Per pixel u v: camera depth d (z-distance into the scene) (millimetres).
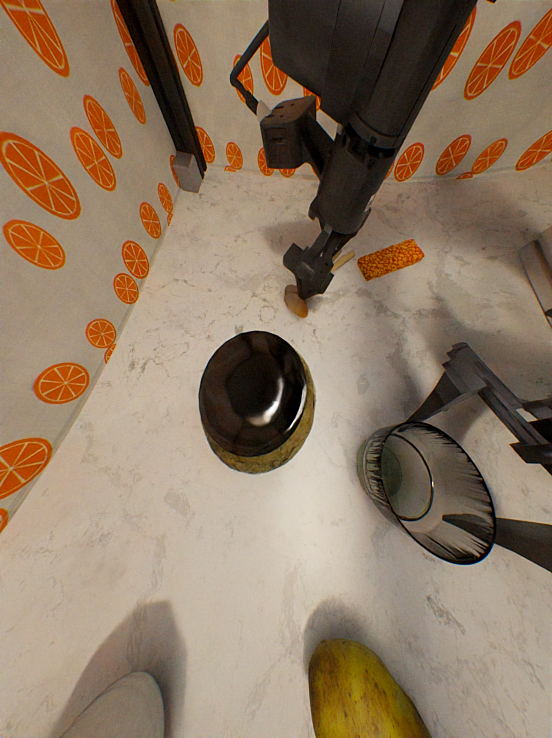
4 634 211
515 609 213
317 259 210
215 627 202
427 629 205
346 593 209
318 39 127
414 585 213
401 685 195
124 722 154
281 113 190
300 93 363
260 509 232
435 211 412
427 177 437
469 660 201
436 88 356
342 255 364
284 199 431
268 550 219
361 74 130
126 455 253
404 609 208
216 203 424
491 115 380
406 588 212
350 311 330
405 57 126
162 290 343
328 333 315
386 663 197
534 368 295
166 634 203
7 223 213
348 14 119
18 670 204
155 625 205
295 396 134
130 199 320
